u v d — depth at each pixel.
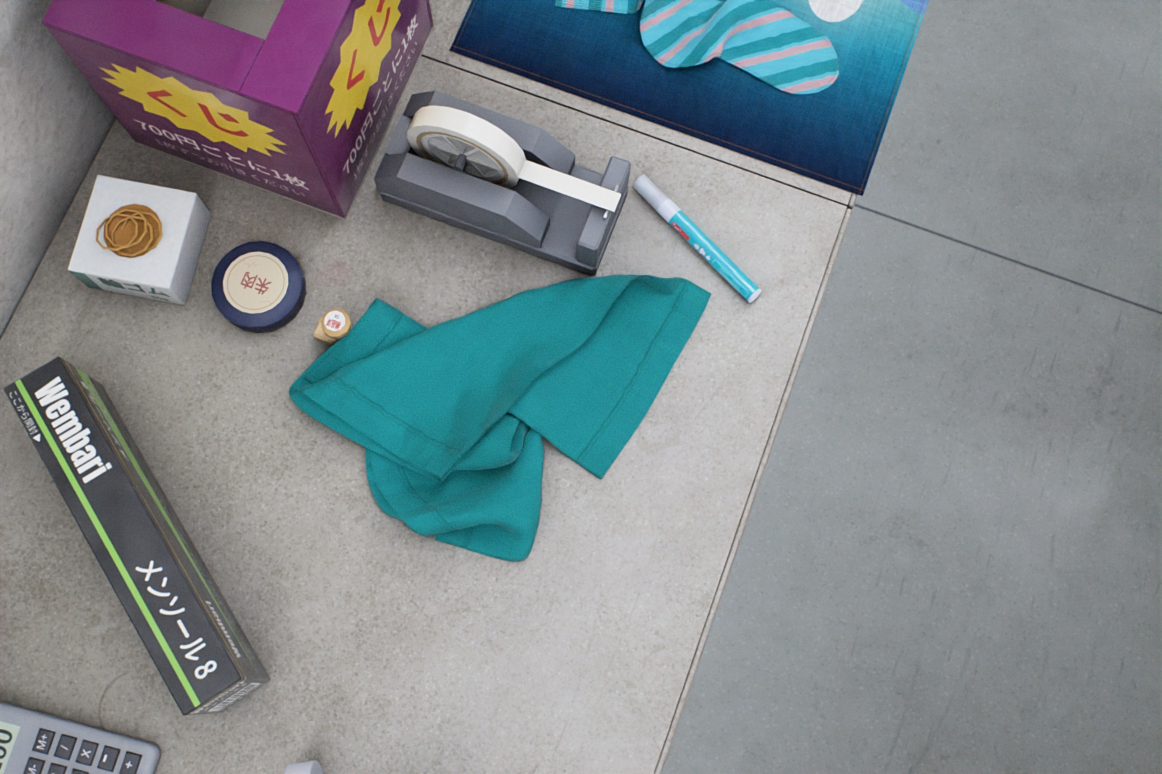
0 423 0.992
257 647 0.951
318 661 0.950
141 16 0.866
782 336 1.026
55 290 1.021
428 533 0.957
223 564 0.967
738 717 1.699
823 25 1.100
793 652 1.723
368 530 0.977
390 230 1.042
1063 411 1.822
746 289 1.021
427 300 1.027
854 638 1.730
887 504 1.780
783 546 1.761
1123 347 1.850
